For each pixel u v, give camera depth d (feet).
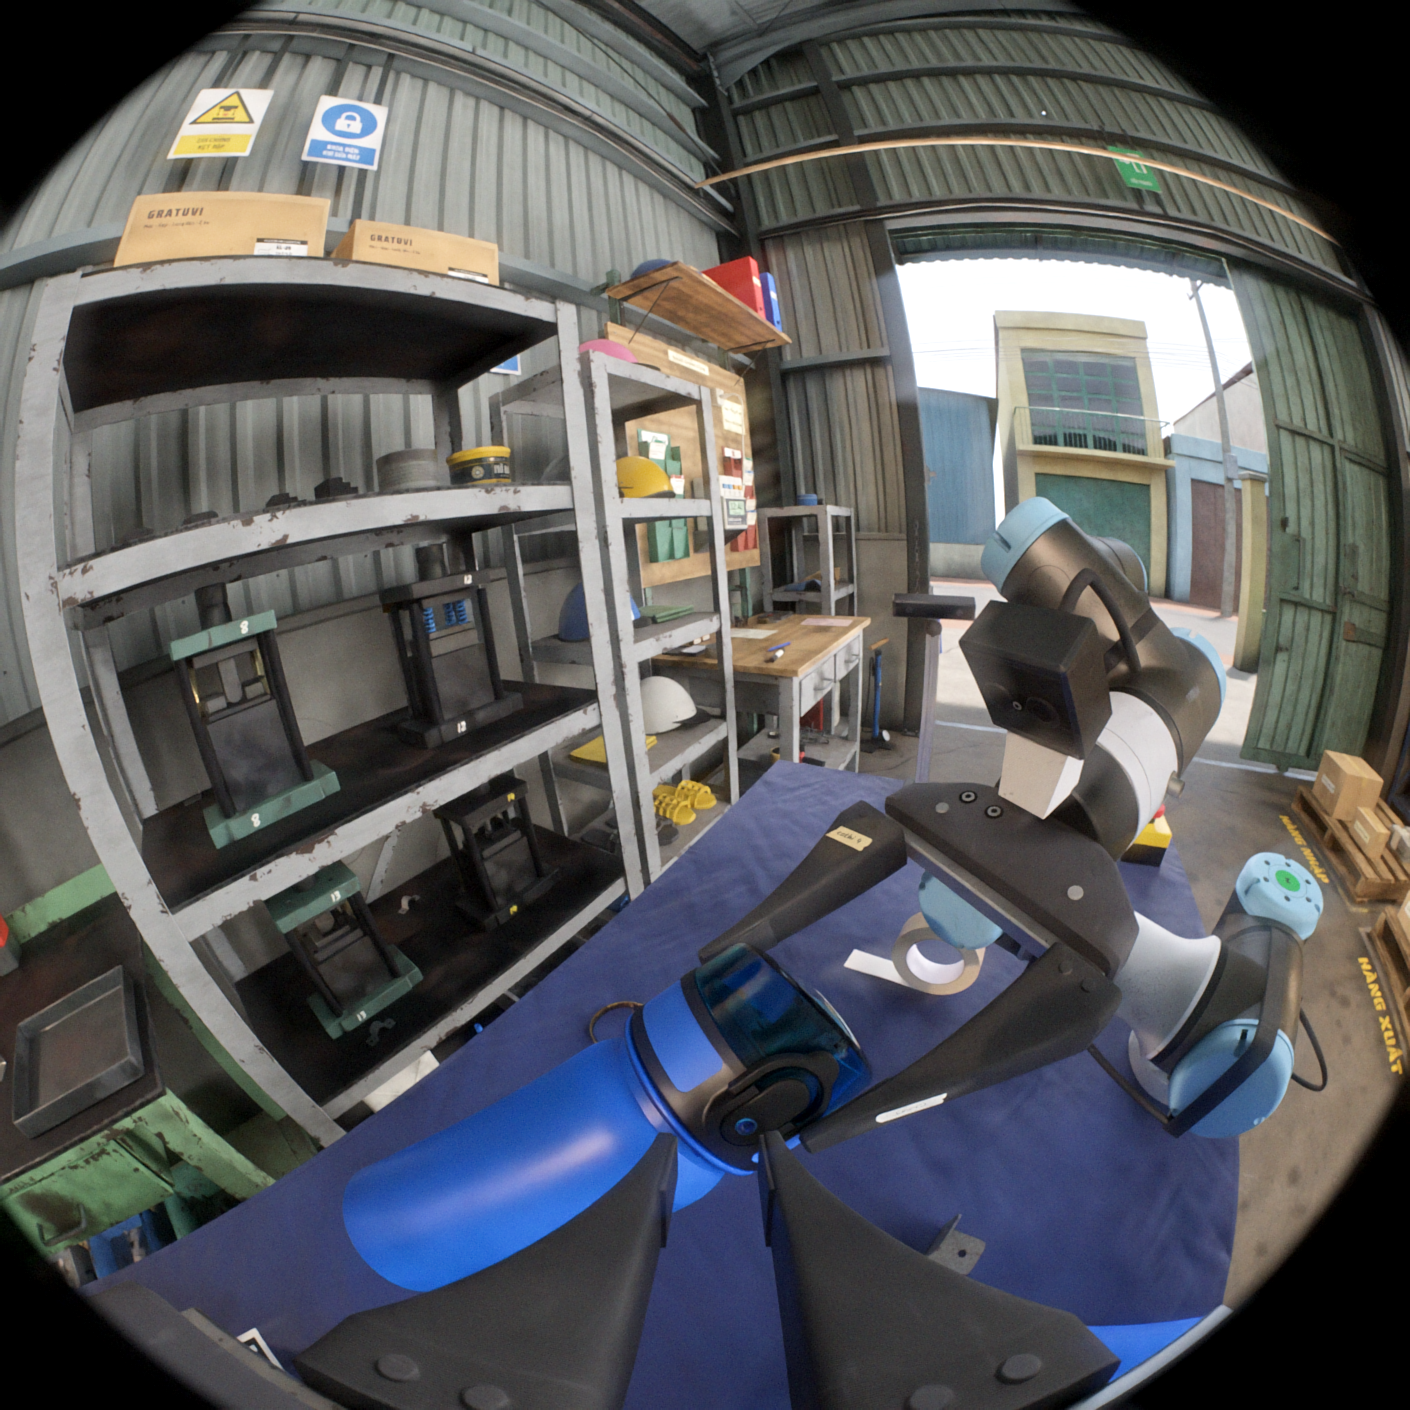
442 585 2.475
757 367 8.086
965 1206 0.654
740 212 6.700
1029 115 2.646
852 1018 1.310
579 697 3.178
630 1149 0.368
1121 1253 0.315
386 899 3.329
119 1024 0.890
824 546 7.273
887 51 3.010
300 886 2.061
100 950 1.216
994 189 4.263
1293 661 4.292
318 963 2.084
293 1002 2.270
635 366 3.292
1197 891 3.624
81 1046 0.697
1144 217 2.606
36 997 0.755
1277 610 4.301
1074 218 3.615
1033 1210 0.564
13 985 0.710
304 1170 0.771
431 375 2.967
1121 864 1.606
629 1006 1.462
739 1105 0.353
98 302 0.539
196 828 1.787
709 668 5.345
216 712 1.670
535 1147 0.386
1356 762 2.535
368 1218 0.347
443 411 3.231
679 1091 0.385
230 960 2.320
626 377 3.246
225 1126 2.233
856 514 8.757
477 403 4.253
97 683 1.588
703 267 6.917
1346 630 3.054
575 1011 1.457
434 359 2.693
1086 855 0.426
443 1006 2.395
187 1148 0.788
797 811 2.508
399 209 2.774
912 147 4.572
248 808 1.773
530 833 3.278
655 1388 0.351
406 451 2.045
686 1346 0.457
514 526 3.858
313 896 2.046
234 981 2.324
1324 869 2.535
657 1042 0.431
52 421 0.548
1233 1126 0.269
